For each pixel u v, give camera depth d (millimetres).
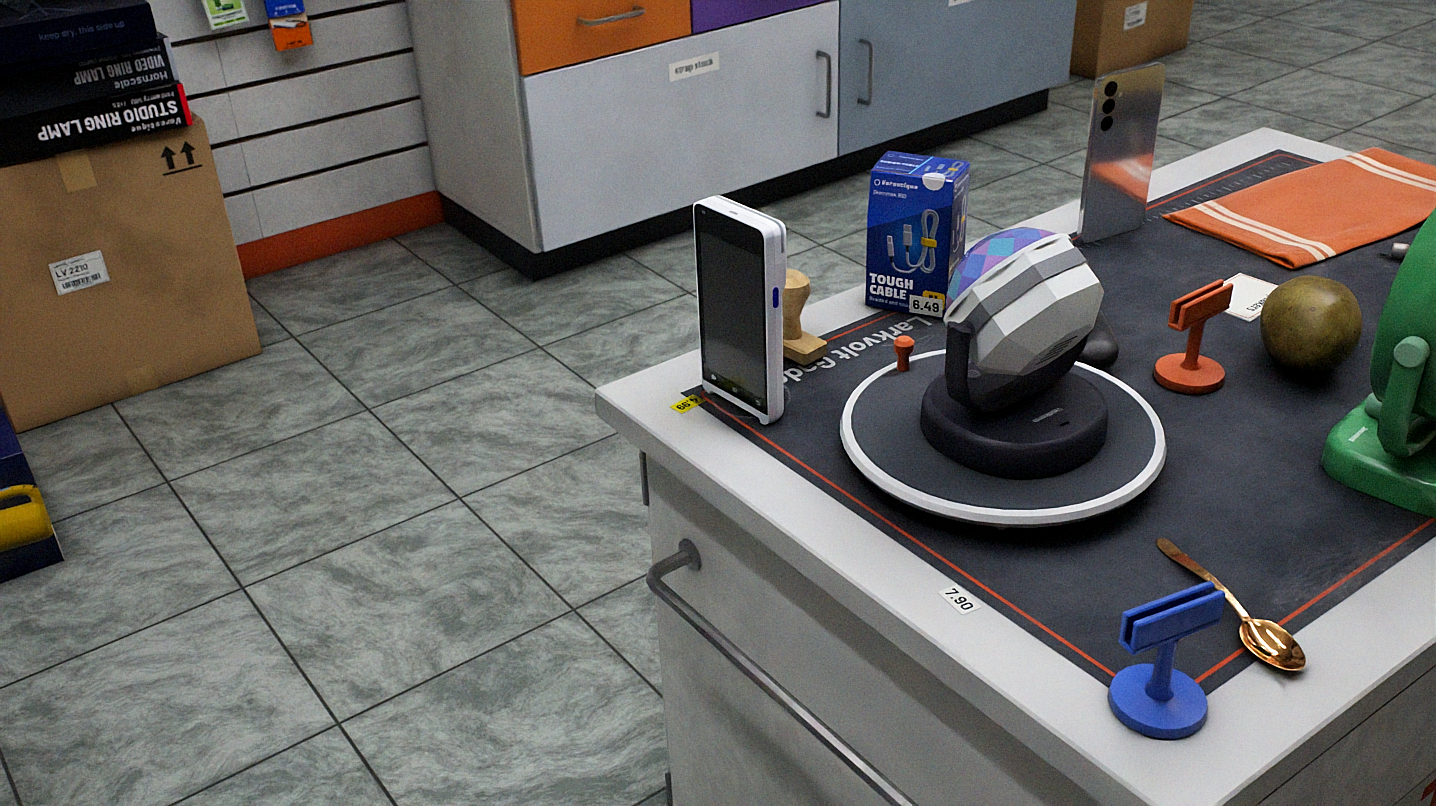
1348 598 838
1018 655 804
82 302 2226
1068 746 746
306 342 2488
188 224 2280
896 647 891
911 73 2985
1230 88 3484
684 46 2587
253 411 2284
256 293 2672
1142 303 1179
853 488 956
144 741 1633
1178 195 1376
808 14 2740
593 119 2529
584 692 1673
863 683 941
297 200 2719
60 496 2088
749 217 963
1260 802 740
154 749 1621
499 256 2763
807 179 3006
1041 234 886
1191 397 1044
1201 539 893
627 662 1717
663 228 2814
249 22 2524
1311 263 1227
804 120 2850
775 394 1017
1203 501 928
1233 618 825
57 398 2263
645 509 1999
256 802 1543
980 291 876
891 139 3115
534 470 2099
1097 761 732
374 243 2858
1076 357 960
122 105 2126
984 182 3020
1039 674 790
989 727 836
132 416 2284
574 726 1624
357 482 2089
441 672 1714
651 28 2525
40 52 1997
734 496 959
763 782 1130
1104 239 1294
